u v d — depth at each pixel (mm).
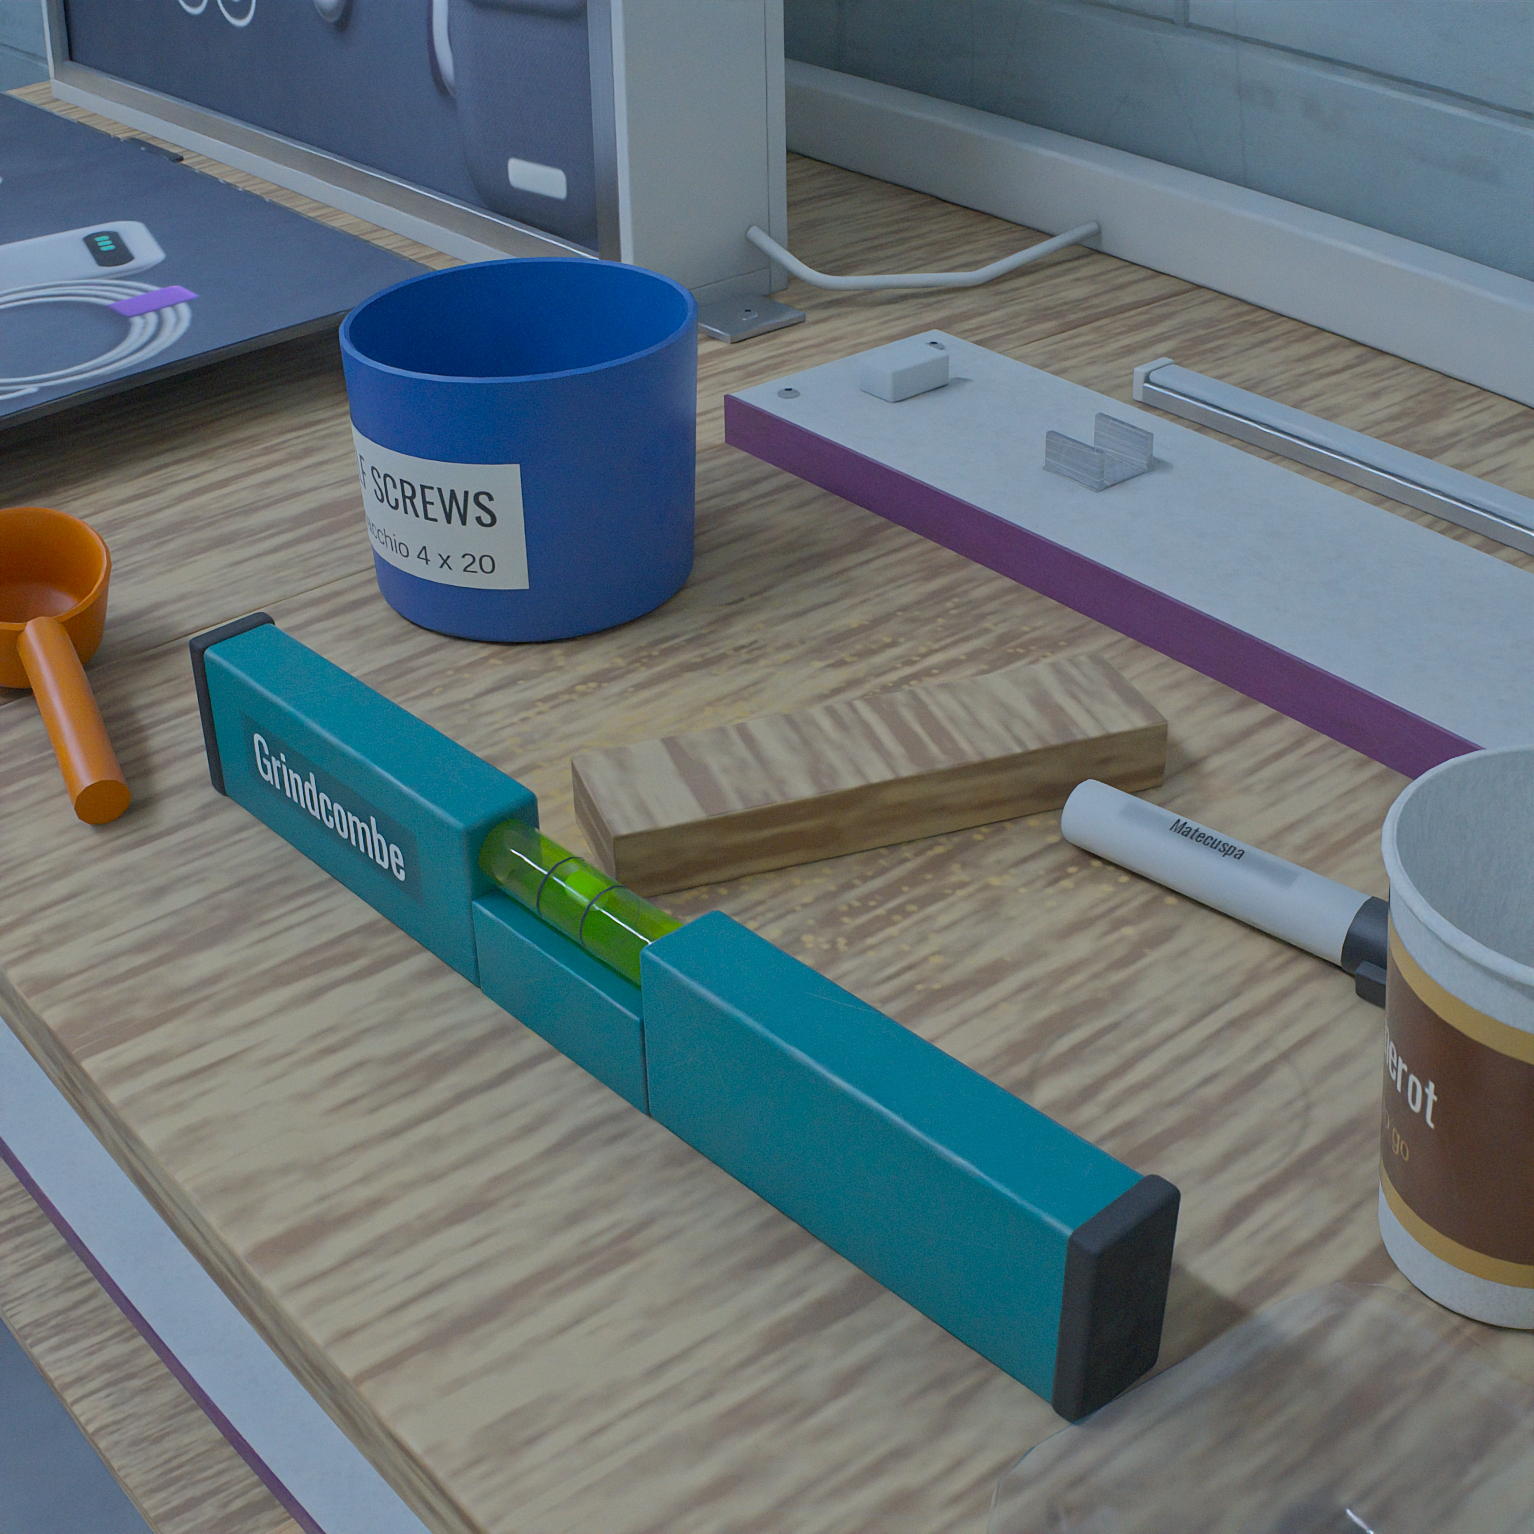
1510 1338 403
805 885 542
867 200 1022
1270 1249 429
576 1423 395
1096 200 941
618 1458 387
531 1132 465
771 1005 428
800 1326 415
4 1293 1165
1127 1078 476
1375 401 805
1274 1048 483
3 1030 1294
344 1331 415
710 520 721
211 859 557
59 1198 1166
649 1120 468
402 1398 400
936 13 1022
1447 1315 410
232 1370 1058
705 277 882
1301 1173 448
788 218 999
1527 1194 380
